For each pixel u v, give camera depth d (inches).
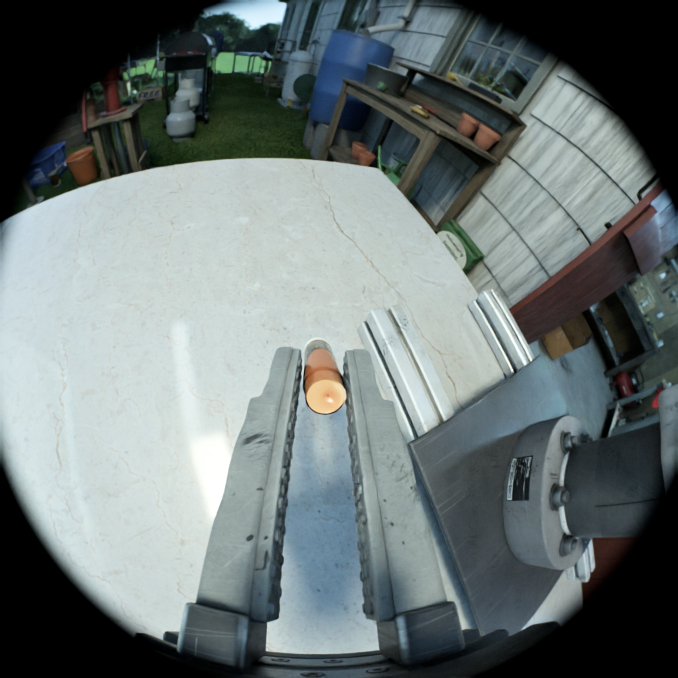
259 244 10.95
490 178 41.28
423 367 8.53
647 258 14.15
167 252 9.22
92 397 5.78
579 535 4.40
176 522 5.23
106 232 8.55
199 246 9.89
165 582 4.07
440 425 7.44
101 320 6.96
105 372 6.32
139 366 6.92
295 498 6.79
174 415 6.72
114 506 4.62
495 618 4.31
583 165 22.64
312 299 10.39
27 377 4.68
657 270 57.56
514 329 11.86
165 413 6.63
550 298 22.80
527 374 10.13
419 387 8.10
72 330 6.28
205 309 8.69
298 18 86.57
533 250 37.90
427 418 7.66
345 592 5.57
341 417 8.49
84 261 7.53
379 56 41.47
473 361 11.78
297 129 90.74
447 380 10.67
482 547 5.73
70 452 4.65
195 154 59.92
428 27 31.12
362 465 2.27
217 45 120.41
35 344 5.28
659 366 63.08
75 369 5.84
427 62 39.04
